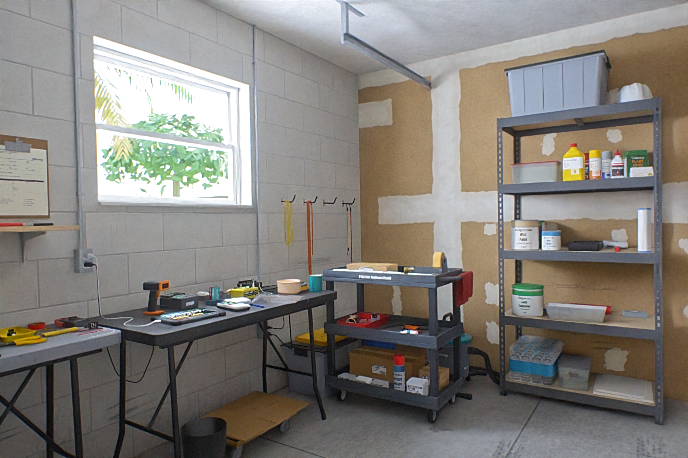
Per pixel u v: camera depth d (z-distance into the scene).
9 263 1.887
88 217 2.152
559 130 3.230
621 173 2.687
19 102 1.920
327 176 3.735
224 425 2.149
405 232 3.913
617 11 2.938
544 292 3.324
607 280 3.106
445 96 3.690
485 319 3.562
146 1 2.405
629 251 2.713
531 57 3.331
